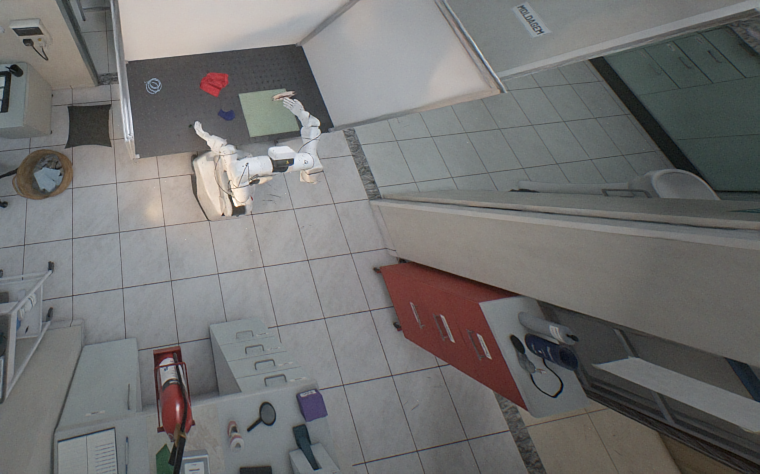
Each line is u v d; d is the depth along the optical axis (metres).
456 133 2.886
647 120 2.983
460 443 1.974
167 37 1.854
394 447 1.950
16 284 2.013
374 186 2.637
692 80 2.697
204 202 2.309
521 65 1.508
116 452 1.286
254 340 1.839
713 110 2.612
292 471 1.291
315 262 2.369
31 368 1.629
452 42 1.232
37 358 1.719
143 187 2.536
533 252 1.525
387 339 2.186
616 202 1.550
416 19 1.371
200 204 2.415
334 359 2.122
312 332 2.180
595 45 1.261
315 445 1.318
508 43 1.551
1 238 2.328
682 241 1.101
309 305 2.248
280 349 1.722
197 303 2.218
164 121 1.966
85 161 2.601
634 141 2.946
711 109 2.621
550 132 2.940
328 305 2.254
